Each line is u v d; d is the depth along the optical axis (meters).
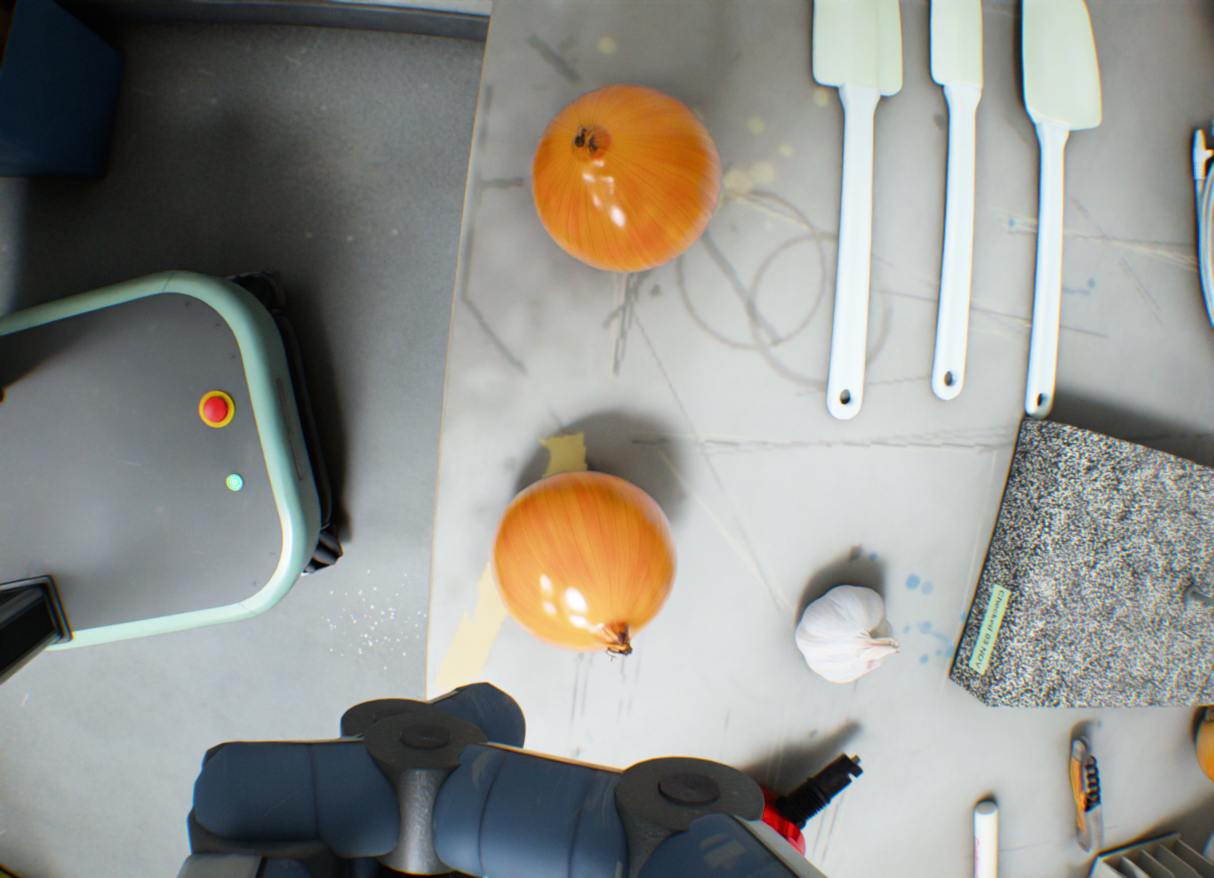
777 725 0.387
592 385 0.343
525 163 0.324
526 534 0.284
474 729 0.094
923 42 0.349
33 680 1.119
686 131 0.264
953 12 0.336
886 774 0.407
